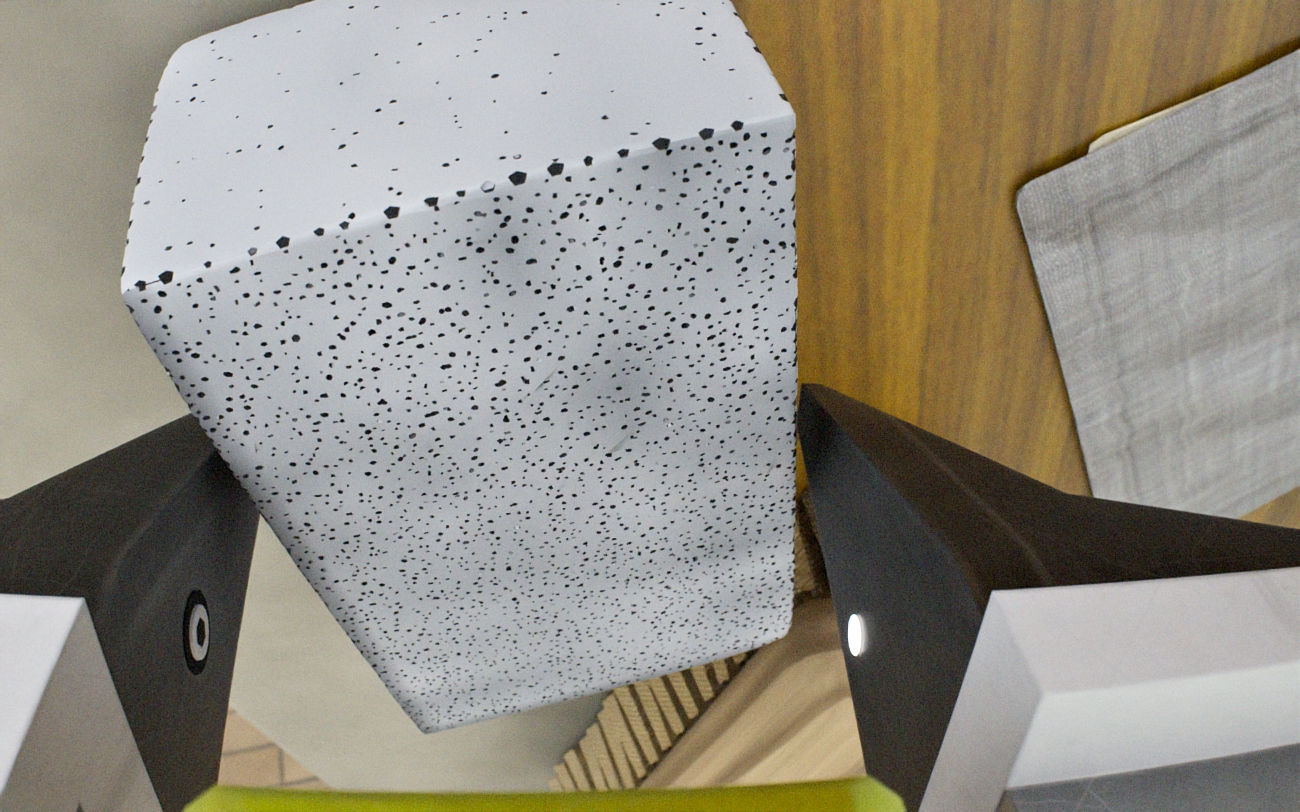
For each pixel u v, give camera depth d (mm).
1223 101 150
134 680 80
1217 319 195
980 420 206
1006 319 184
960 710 84
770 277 104
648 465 122
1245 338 203
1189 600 78
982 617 80
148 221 90
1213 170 162
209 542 103
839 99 140
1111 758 74
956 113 146
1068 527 92
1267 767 75
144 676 83
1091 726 72
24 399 149
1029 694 71
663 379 111
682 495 128
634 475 123
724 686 236
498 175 88
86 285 137
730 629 158
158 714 85
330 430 104
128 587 80
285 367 97
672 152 89
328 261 89
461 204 88
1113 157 155
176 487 95
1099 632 75
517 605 138
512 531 125
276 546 191
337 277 90
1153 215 168
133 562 82
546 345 103
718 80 93
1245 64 148
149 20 111
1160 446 228
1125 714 72
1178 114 151
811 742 187
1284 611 77
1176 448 231
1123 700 71
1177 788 74
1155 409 215
